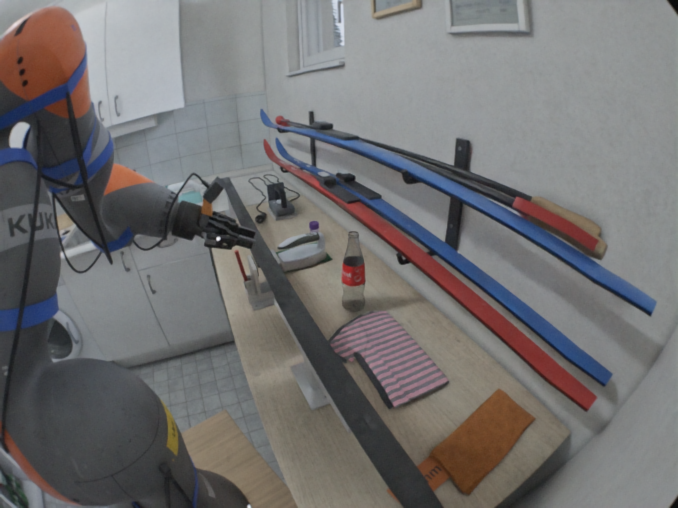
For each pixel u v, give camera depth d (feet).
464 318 2.267
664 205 0.729
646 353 0.876
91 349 4.705
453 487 1.239
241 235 2.016
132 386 0.821
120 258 4.316
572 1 0.741
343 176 3.142
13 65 0.384
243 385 5.288
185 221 1.819
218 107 5.606
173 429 0.886
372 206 2.749
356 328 2.333
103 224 1.413
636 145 0.801
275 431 1.633
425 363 1.991
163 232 1.793
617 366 1.059
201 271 5.080
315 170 3.874
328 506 1.219
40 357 0.685
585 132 1.051
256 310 2.625
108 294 4.444
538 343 1.615
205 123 5.645
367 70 2.573
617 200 0.986
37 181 0.588
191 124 5.527
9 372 0.426
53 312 0.700
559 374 1.118
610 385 1.095
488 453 1.366
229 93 5.569
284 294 2.132
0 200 0.466
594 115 0.967
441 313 2.494
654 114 0.638
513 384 1.778
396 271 3.068
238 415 4.710
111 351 4.881
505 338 1.370
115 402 0.705
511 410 1.586
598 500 0.312
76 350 4.403
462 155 1.840
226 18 4.736
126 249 4.309
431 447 1.484
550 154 1.291
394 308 2.589
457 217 2.045
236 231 2.136
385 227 2.333
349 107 3.071
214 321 5.629
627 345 1.002
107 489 0.553
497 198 1.405
